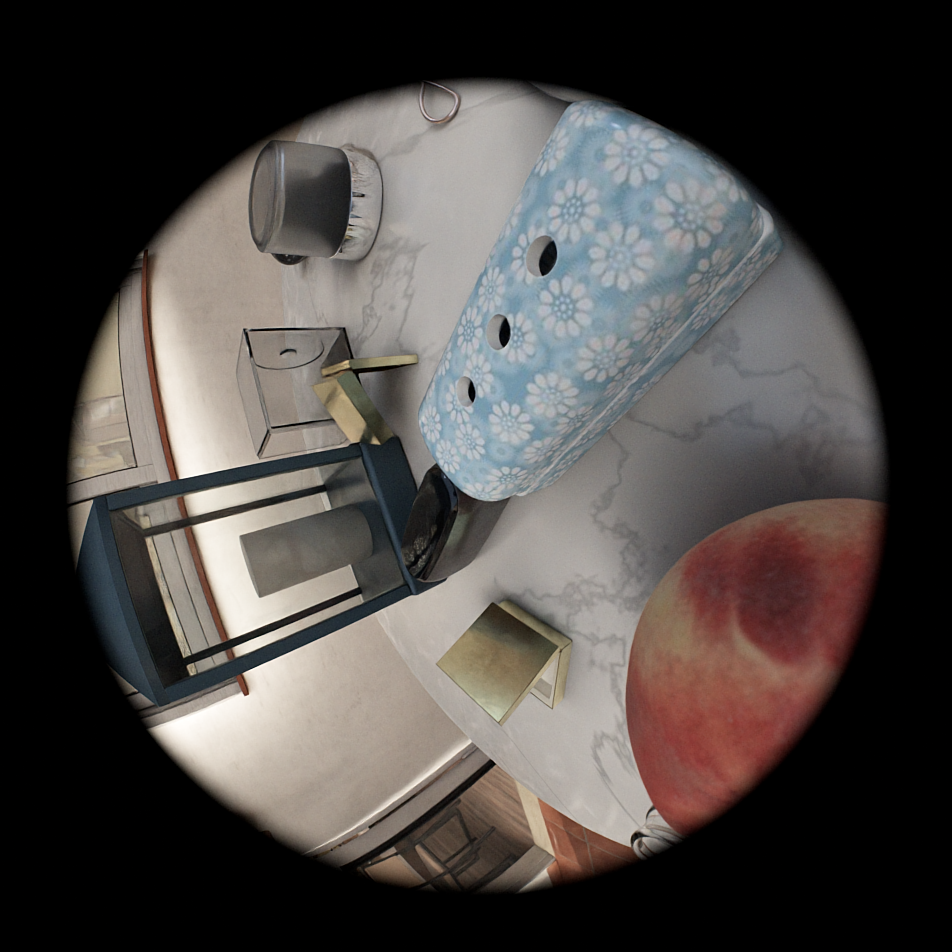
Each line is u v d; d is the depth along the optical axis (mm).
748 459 101
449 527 166
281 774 972
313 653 1097
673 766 56
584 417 106
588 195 68
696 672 54
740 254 70
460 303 176
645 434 124
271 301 1133
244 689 931
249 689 966
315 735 1058
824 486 87
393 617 348
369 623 1225
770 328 88
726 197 56
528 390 96
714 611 56
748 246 69
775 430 94
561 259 77
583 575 159
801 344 83
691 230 62
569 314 81
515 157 131
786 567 50
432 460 229
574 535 158
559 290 80
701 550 72
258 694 979
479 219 153
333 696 1114
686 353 107
